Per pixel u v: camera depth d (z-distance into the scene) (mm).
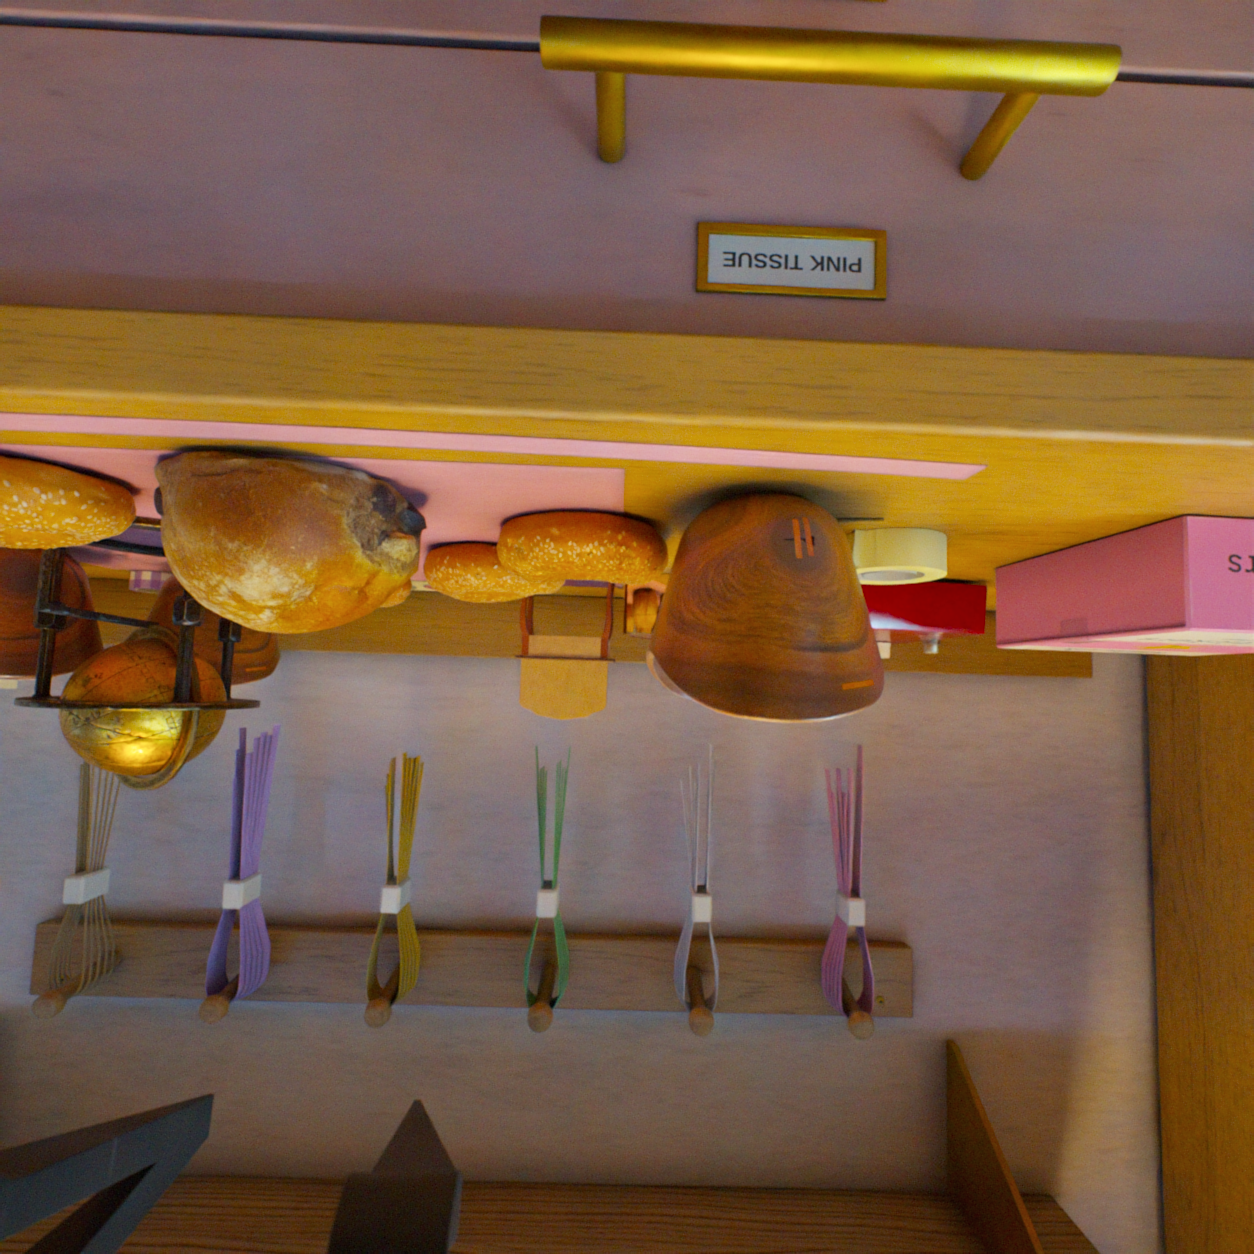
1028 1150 585
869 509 288
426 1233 106
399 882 532
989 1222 515
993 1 237
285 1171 570
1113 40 237
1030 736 616
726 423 202
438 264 224
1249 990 499
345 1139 573
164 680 363
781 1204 557
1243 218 232
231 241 224
